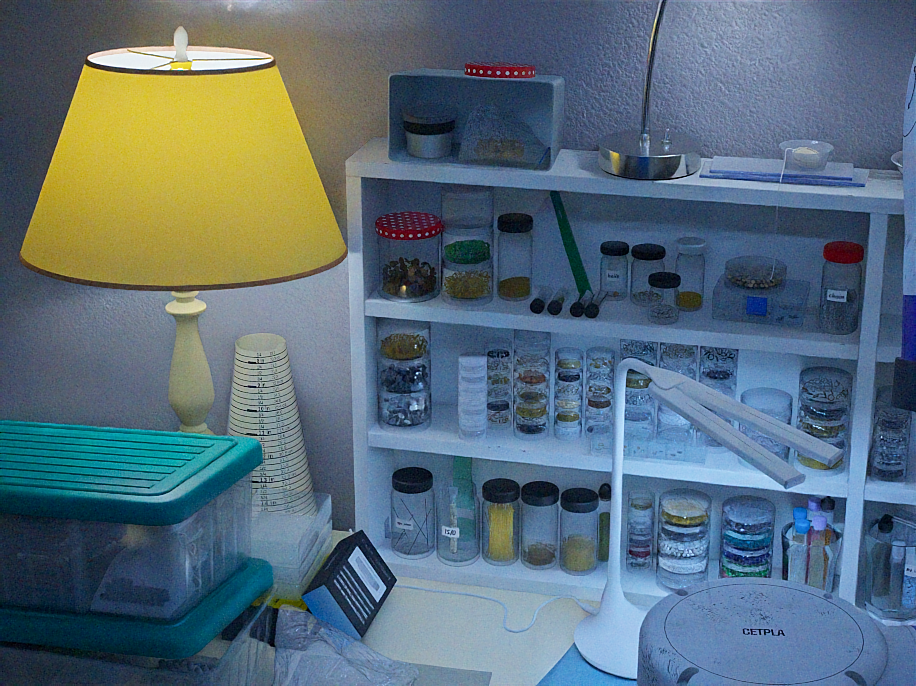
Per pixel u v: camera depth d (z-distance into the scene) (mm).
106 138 1877
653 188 1931
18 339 2357
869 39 1940
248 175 1886
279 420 2184
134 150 1865
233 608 1881
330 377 2257
